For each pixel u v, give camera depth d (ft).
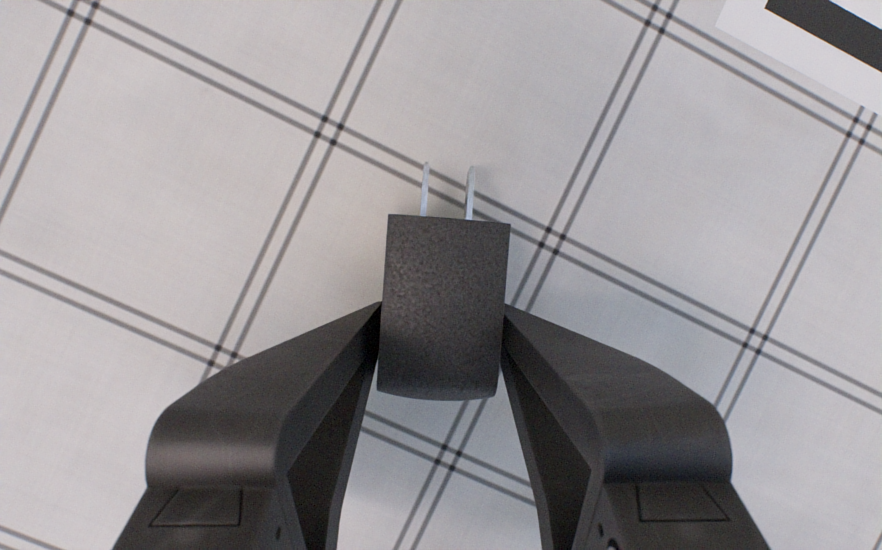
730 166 0.514
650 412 0.238
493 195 0.497
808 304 0.531
